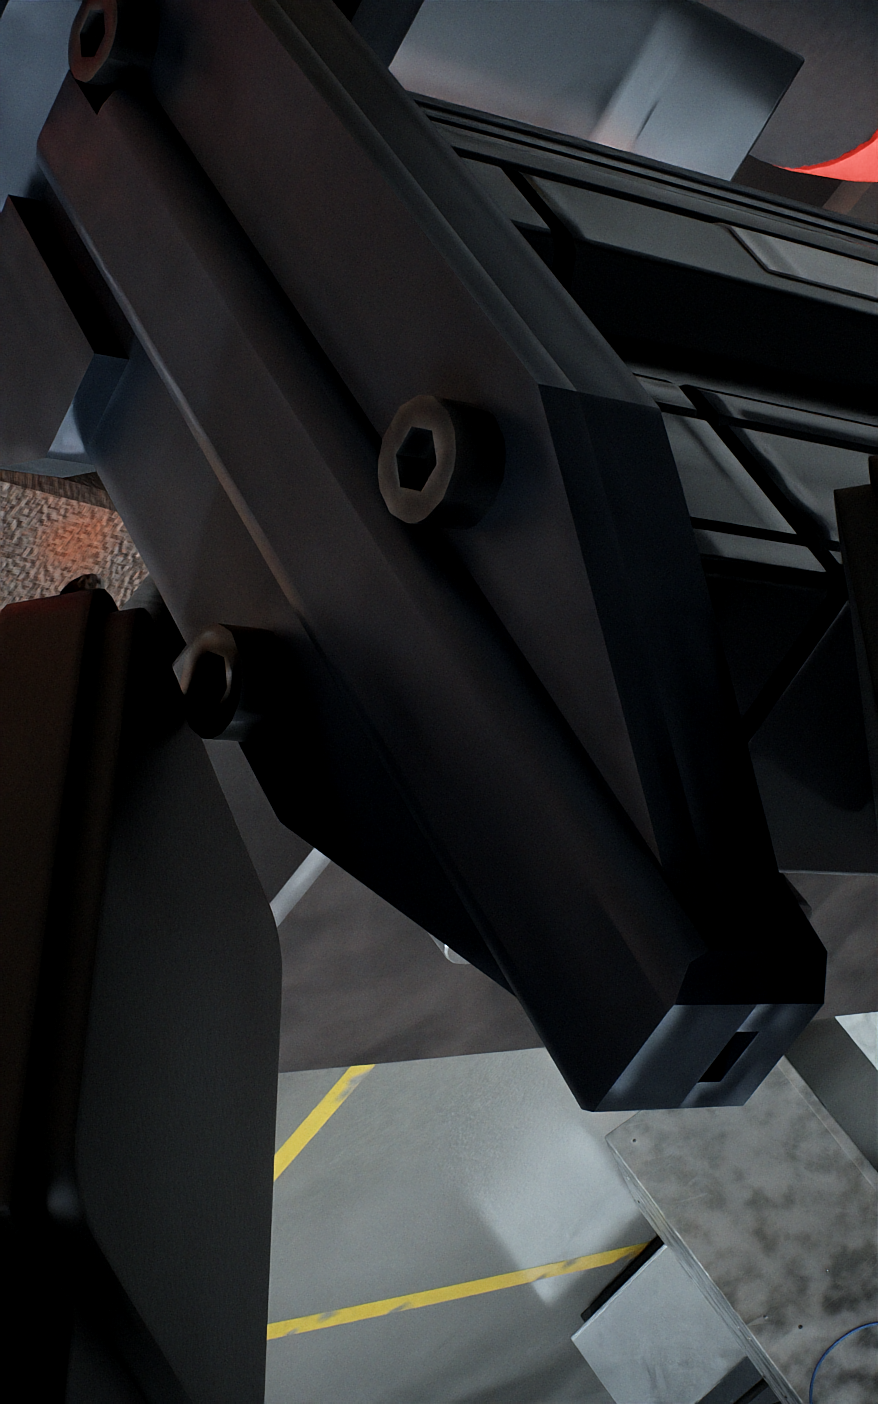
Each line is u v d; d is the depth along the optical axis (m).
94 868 0.111
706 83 0.211
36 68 0.154
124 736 0.118
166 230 0.138
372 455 0.122
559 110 0.211
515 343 0.116
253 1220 0.127
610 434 0.115
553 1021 0.105
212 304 0.133
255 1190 0.128
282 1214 3.362
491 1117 3.536
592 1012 0.103
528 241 0.141
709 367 0.148
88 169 0.146
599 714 0.108
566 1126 3.746
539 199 0.146
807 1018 0.104
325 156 0.130
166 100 0.144
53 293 0.149
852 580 0.113
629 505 0.113
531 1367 4.665
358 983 0.696
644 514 0.114
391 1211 3.592
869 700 0.117
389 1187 3.514
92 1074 0.104
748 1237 3.755
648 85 0.211
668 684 0.109
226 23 0.139
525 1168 3.783
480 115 0.169
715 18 0.208
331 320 0.128
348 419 0.124
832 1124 3.809
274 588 0.130
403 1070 3.225
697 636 0.112
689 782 0.107
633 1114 3.883
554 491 0.112
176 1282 0.111
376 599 0.118
